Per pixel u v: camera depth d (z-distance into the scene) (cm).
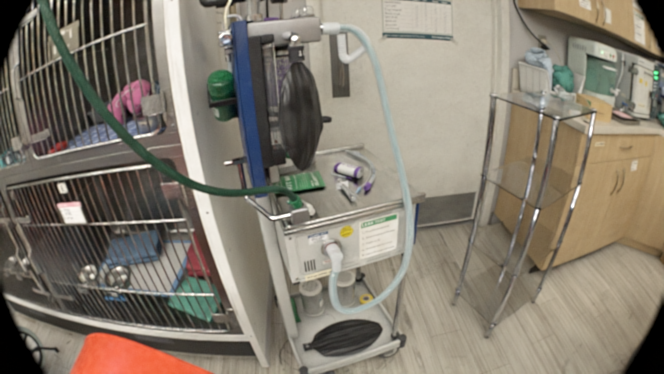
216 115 77.6
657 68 103.1
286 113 60.2
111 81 121.2
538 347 108.0
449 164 184.4
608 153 112.7
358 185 90.5
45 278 89.7
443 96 165.2
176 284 128.1
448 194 193.9
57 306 96.1
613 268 136.7
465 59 156.4
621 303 110.7
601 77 120.5
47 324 112.5
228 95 72.6
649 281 113.6
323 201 83.8
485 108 170.3
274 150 72.1
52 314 100.9
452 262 171.0
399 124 170.4
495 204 192.7
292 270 79.4
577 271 144.6
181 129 71.1
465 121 172.9
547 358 100.8
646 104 114.6
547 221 137.1
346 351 108.8
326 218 75.0
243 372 114.1
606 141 109.4
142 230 163.3
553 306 127.3
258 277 131.4
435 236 193.8
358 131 170.0
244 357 121.5
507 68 151.2
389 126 76.2
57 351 94.2
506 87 156.2
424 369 112.1
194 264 130.8
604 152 112.1
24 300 94.8
